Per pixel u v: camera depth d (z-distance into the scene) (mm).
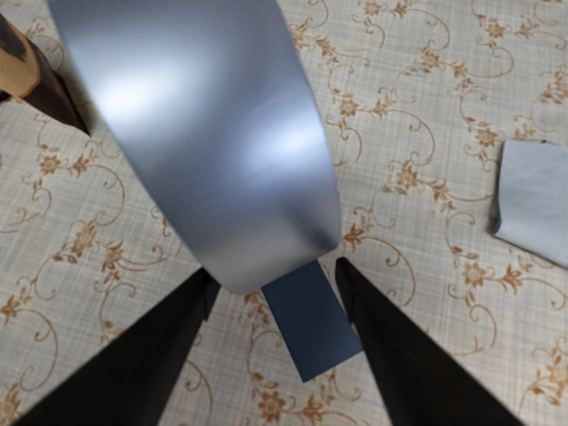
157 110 60
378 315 79
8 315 196
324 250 109
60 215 215
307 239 92
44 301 198
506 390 176
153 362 60
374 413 175
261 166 69
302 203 79
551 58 243
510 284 193
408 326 74
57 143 233
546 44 247
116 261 205
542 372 178
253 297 195
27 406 181
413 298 192
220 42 60
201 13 60
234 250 81
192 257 204
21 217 216
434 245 202
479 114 230
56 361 188
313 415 175
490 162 218
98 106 58
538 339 184
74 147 231
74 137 234
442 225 206
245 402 178
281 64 63
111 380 54
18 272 204
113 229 211
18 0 278
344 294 103
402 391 57
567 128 224
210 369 184
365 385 179
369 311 81
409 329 73
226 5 60
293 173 73
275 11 61
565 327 185
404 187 214
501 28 253
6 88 174
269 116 65
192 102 61
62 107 203
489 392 55
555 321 186
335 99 237
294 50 63
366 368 182
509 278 194
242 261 86
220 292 197
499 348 183
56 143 233
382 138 226
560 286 192
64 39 57
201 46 60
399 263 199
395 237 204
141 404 53
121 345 64
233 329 190
